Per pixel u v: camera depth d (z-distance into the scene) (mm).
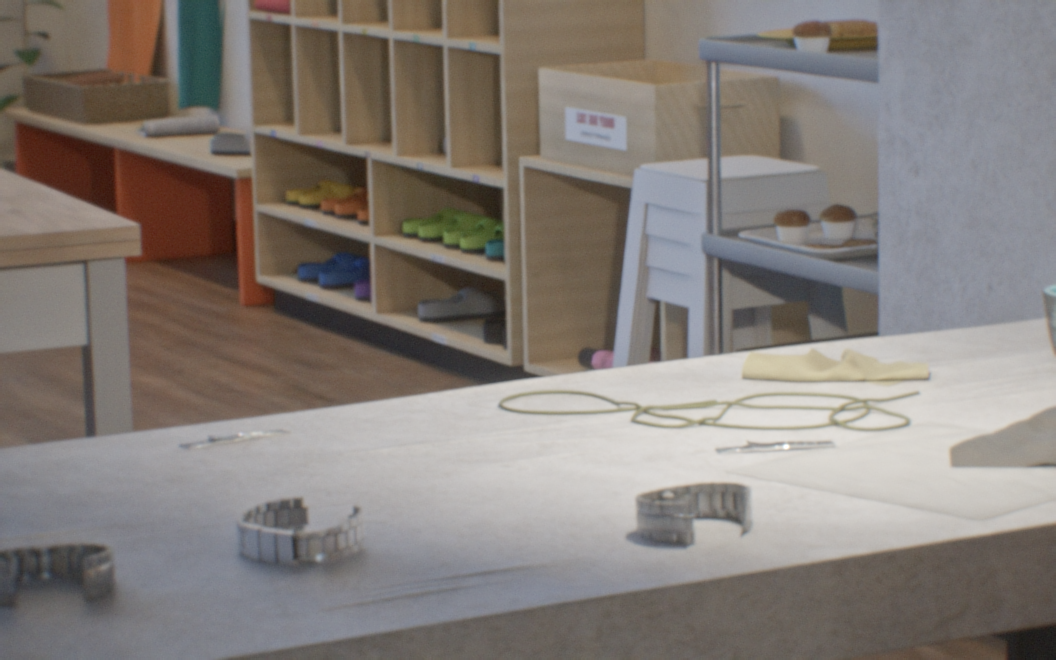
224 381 7162
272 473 2745
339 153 8147
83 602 2321
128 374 4471
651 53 6870
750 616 2371
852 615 2416
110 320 4447
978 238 4727
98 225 4424
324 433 2911
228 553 2461
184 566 2422
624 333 6039
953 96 4746
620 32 6856
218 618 2268
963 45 4709
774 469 2714
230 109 9078
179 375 7248
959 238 4771
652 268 5973
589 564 2399
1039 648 3430
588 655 2305
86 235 4392
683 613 2341
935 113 4793
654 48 6857
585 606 2299
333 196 7944
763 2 6438
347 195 7957
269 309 8143
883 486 2640
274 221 8086
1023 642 3418
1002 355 3221
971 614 2473
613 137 6372
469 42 6870
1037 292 4609
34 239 4361
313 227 8142
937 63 4774
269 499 2645
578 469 2735
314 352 7506
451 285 7556
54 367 7383
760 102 6326
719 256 5625
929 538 2458
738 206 5797
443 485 2684
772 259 5464
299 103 7758
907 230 4893
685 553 2429
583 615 2299
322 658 2199
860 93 6155
